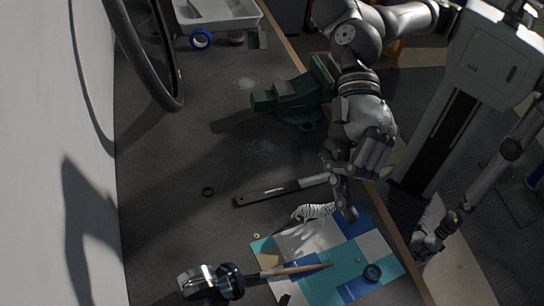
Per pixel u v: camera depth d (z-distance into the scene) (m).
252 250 0.778
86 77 0.648
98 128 0.722
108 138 0.843
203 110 1.037
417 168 1.567
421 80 2.764
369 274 0.769
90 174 0.578
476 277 1.690
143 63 0.634
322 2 0.521
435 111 1.344
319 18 0.532
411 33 0.864
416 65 2.907
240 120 1.028
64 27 0.483
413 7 0.856
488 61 0.919
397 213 1.597
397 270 0.781
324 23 0.532
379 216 0.873
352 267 0.776
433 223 1.581
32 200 0.291
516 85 0.904
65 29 0.490
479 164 2.221
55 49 0.429
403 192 1.679
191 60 1.185
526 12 0.899
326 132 1.039
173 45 1.233
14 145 0.265
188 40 1.262
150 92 0.704
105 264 0.551
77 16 0.585
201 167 0.905
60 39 0.458
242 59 1.219
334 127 0.478
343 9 0.515
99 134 0.725
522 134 1.053
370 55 0.487
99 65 0.828
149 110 1.012
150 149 0.922
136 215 0.794
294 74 1.198
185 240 0.772
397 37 0.801
